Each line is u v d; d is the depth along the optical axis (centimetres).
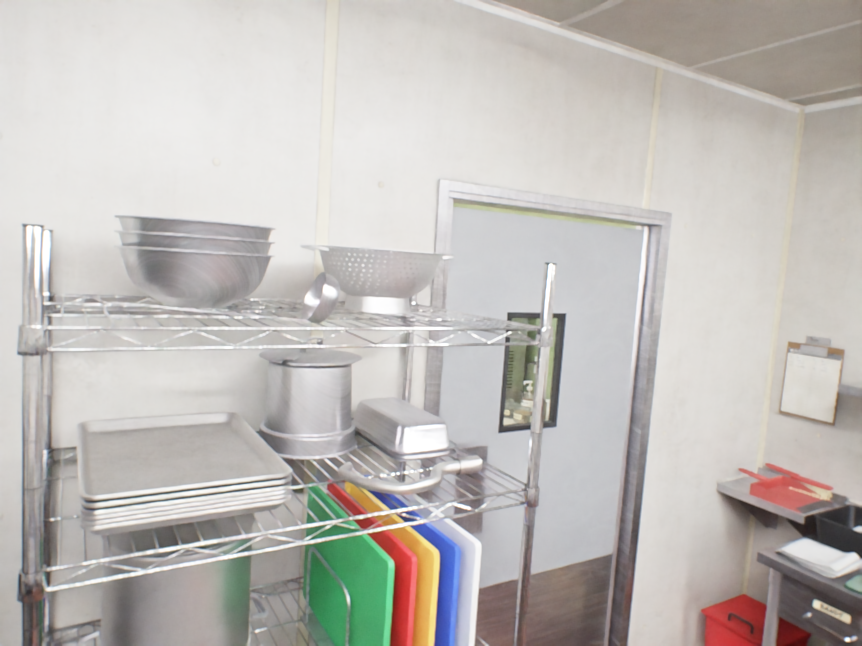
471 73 179.8
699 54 209.6
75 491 140.1
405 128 171.1
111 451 120.9
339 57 159.3
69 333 135.8
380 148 168.1
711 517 266.3
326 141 159.9
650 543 247.2
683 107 227.0
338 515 137.2
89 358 138.4
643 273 231.5
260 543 164.0
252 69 148.8
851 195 247.3
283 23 151.2
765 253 263.6
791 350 265.3
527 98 190.9
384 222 171.3
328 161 160.8
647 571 248.4
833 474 252.4
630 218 218.2
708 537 266.9
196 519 102.7
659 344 235.8
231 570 127.4
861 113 244.4
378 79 165.4
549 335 125.8
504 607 216.1
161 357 146.0
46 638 137.2
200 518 103.0
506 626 217.7
